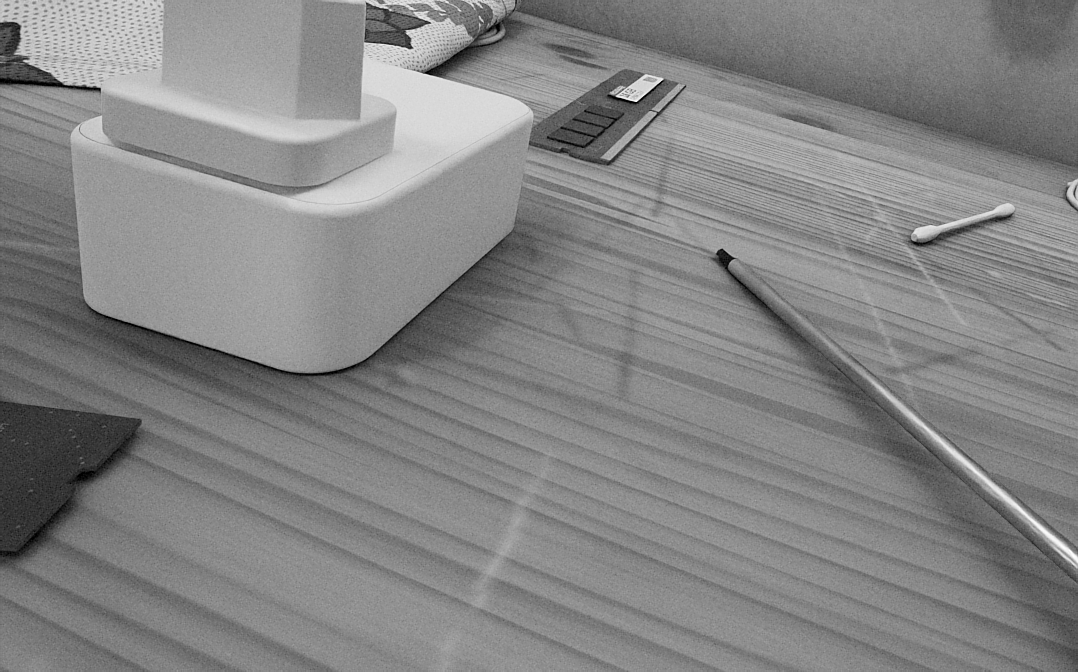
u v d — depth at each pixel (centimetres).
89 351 11.8
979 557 12.1
